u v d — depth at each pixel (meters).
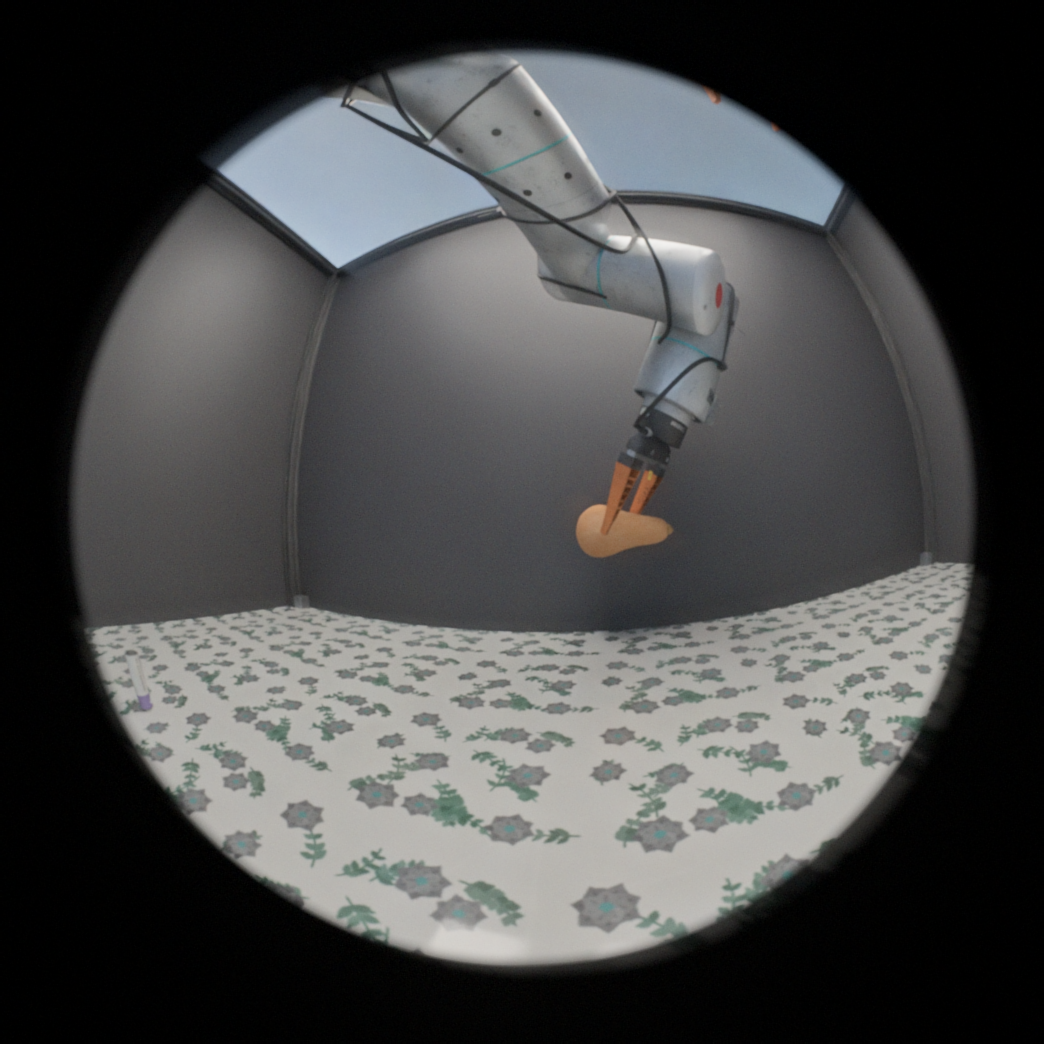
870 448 0.362
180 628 0.279
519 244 0.569
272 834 0.057
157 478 0.292
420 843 0.086
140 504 0.253
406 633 0.493
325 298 0.672
